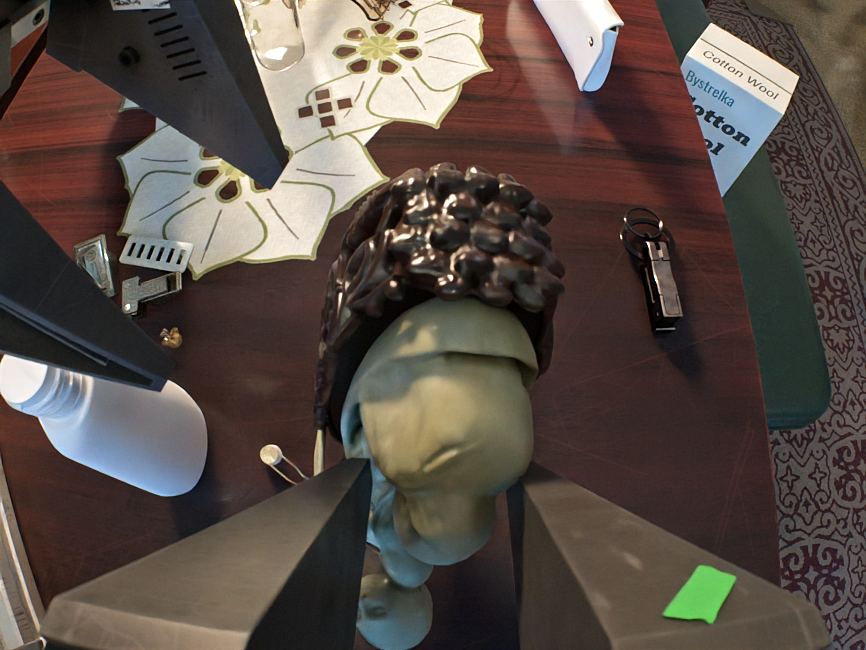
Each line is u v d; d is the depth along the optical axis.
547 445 0.265
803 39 1.359
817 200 1.070
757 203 0.548
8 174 0.343
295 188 0.330
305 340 0.288
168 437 0.216
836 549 0.749
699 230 0.321
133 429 0.187
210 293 0.299
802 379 0.461
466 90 0.368
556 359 0.284
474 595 0.234
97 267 0.292
